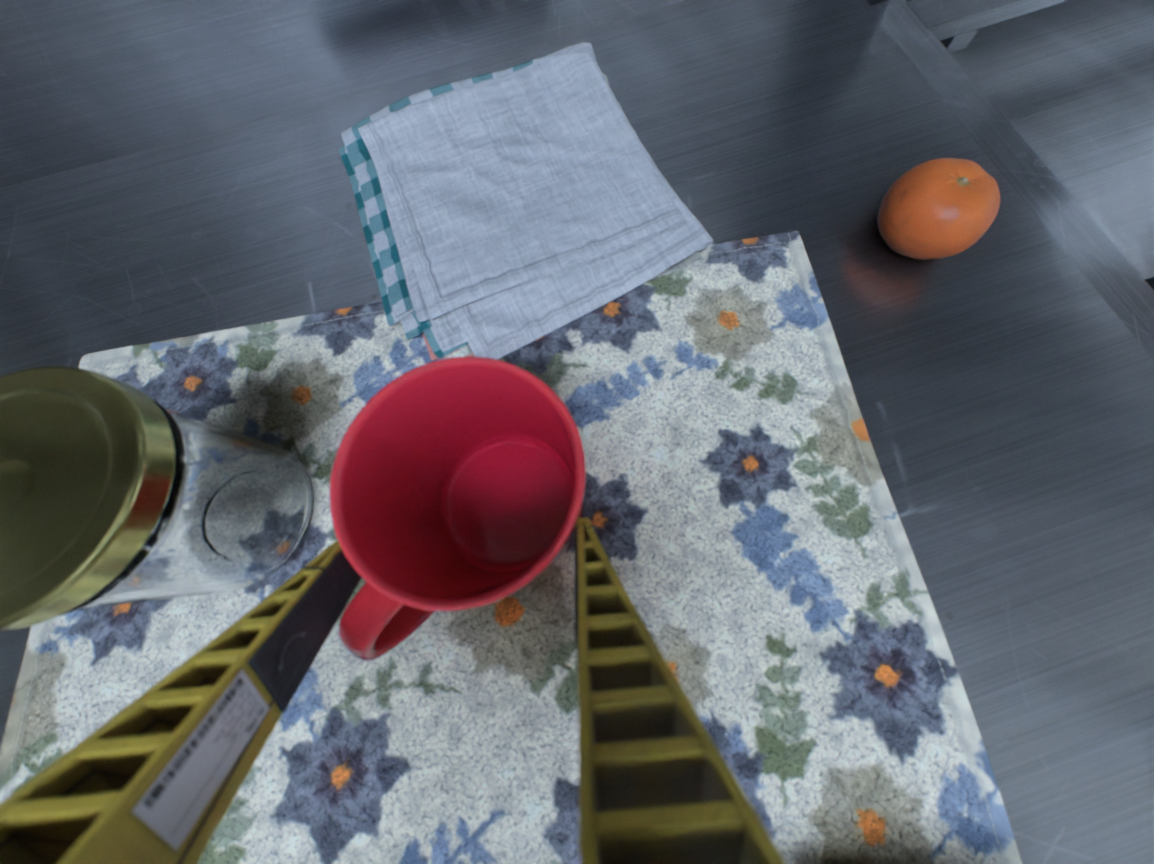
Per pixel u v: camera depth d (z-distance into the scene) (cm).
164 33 24.4
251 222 27.0
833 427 21.1
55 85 25.0
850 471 20.5
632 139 25.2
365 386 22.8
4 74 24.0
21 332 25.3
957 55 37.0
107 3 22.8
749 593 19.1
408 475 17.1
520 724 18.0
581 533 13.5
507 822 17.1
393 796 17.5
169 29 24.3
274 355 23.6
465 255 23.1
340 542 12.5
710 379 22.1
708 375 22.2
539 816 17.1
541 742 17.8
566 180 24.6
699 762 7.5
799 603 18.9
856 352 22.7
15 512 12.3
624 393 22.1
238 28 25.1
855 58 28.8
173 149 29.0
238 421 22.6
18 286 26.2
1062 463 20.6
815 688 17.9
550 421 16.3
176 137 28.9
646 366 22.5
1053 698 17.9
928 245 22.1
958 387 21.9
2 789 18.2
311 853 17.1
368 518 14.1
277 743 18.2
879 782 16.9
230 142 29.0
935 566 19.5
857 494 20.1
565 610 19.2
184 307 25.3
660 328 23.1
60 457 12.7
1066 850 16.5
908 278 23.8
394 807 17.4
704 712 17.9
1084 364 22.0
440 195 24.7
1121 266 23.5
